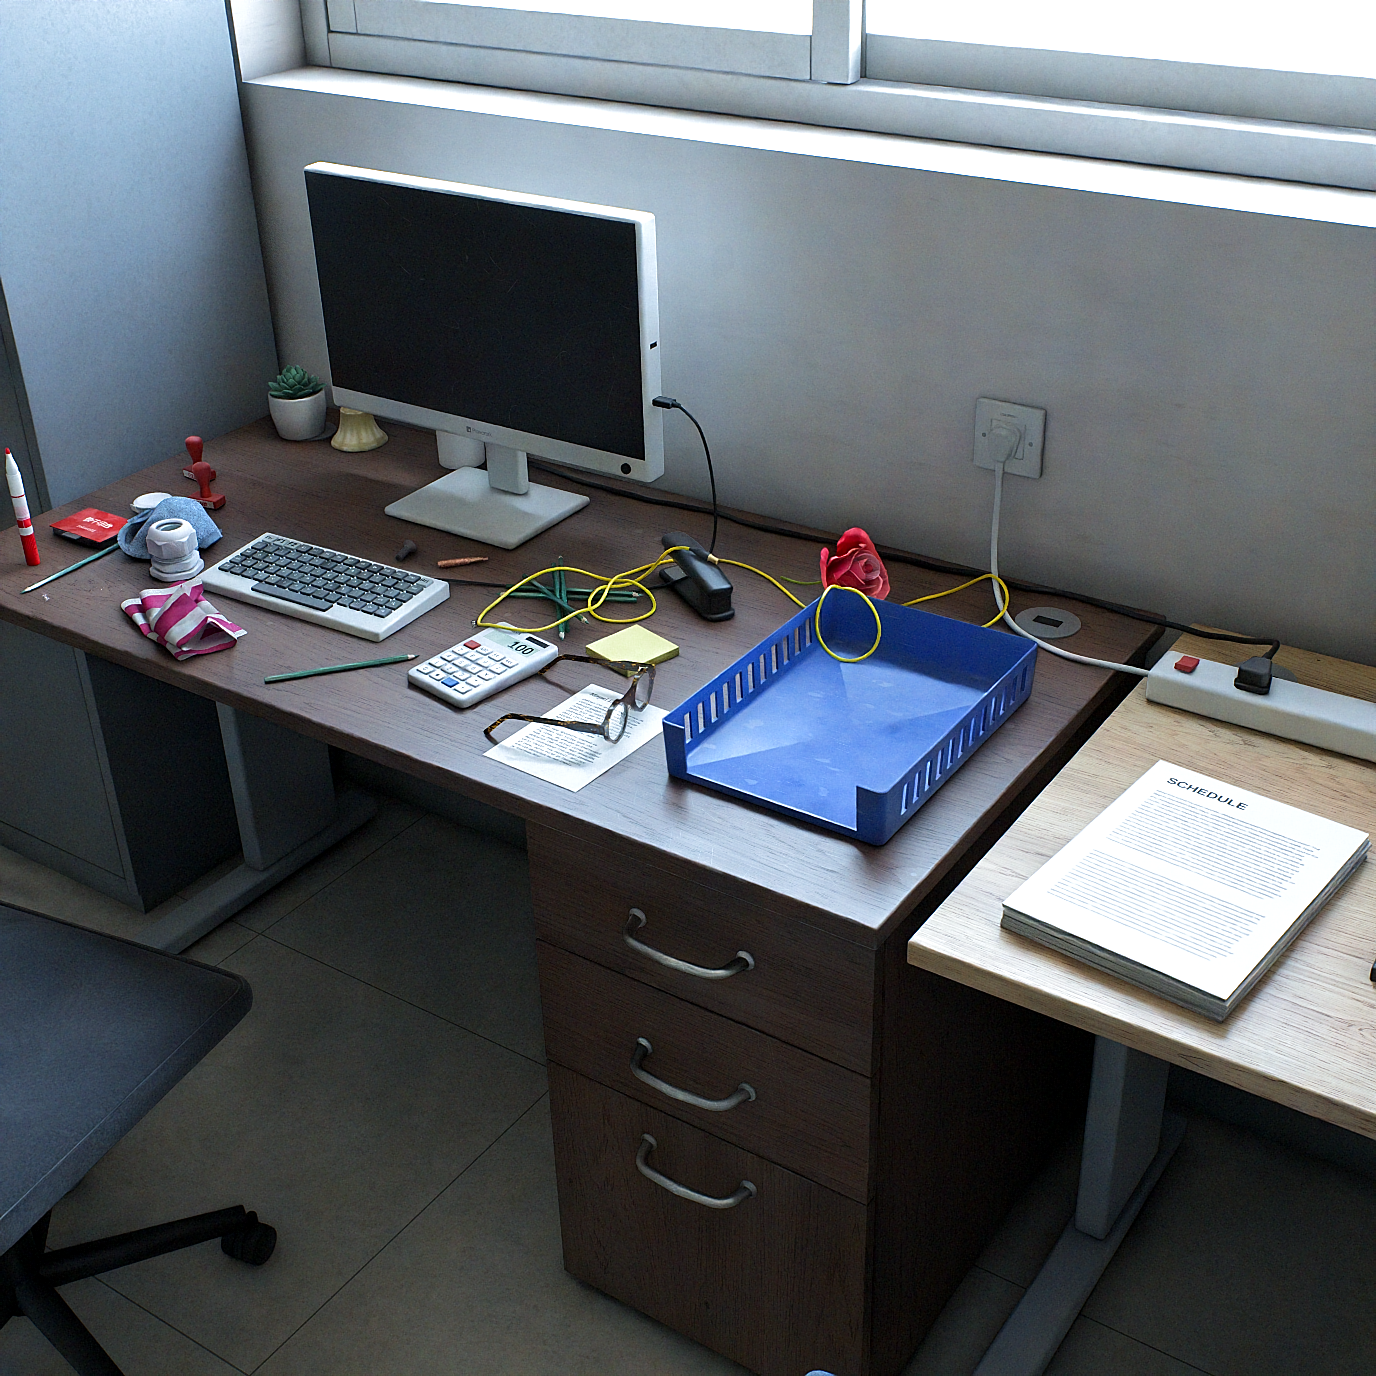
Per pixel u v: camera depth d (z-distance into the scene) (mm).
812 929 1655
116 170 2430
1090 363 2019
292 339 2759
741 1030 1774
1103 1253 2139
